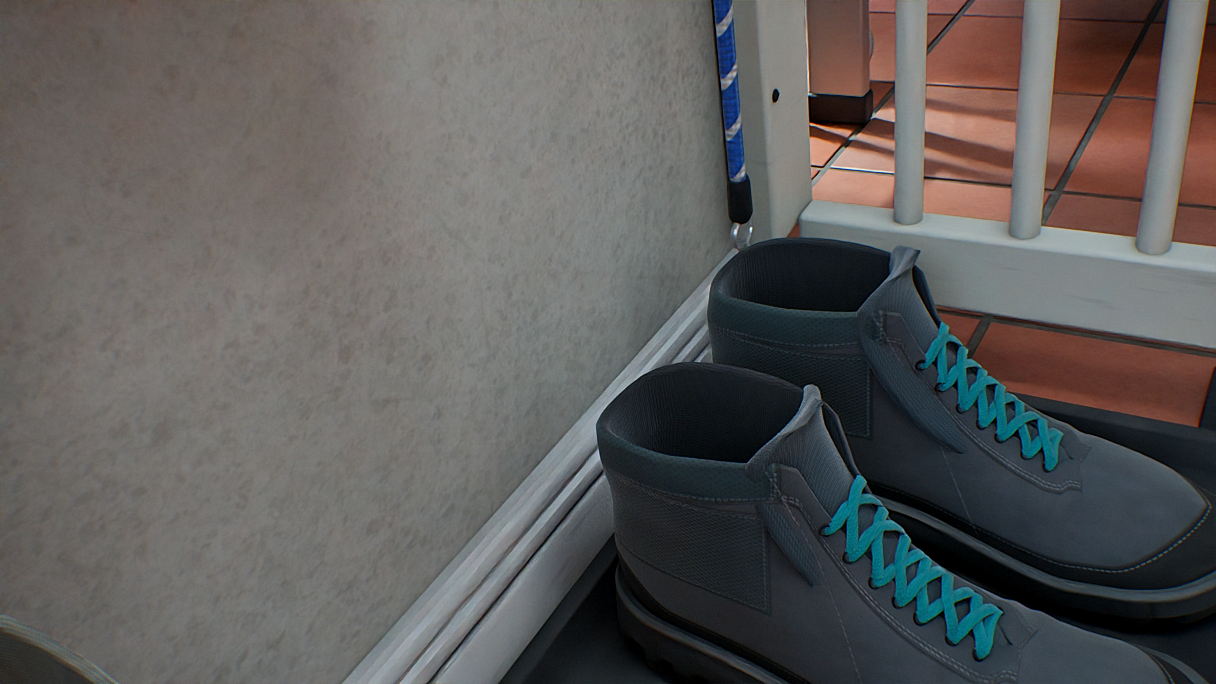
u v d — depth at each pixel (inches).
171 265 14.22
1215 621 21.84
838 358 21.92
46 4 12.22
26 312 12.69
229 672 16.41
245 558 16.24
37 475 13.18
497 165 19.59
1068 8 50.00
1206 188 35.69
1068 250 25.76
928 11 52.09
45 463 13.24
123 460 14.16
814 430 18.36
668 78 24.25
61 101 12.58
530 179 20.51
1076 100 42.17
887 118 43.16
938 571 19.24
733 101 22.90
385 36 16.70
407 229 17.88
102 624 14.36
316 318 16.53
